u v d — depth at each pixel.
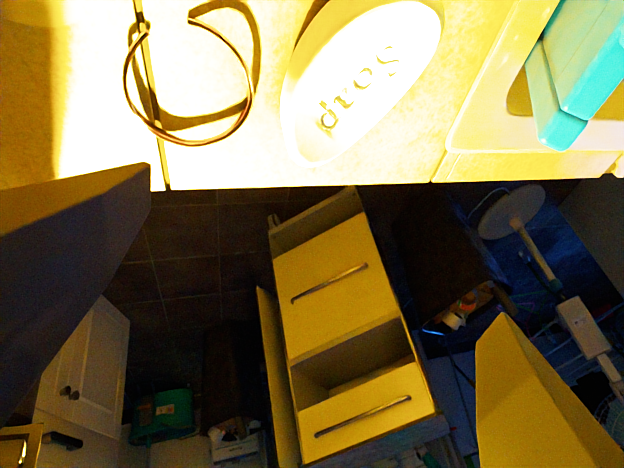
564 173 0.317
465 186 1.753
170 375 2.434
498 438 0.066
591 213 1.940
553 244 2.496
